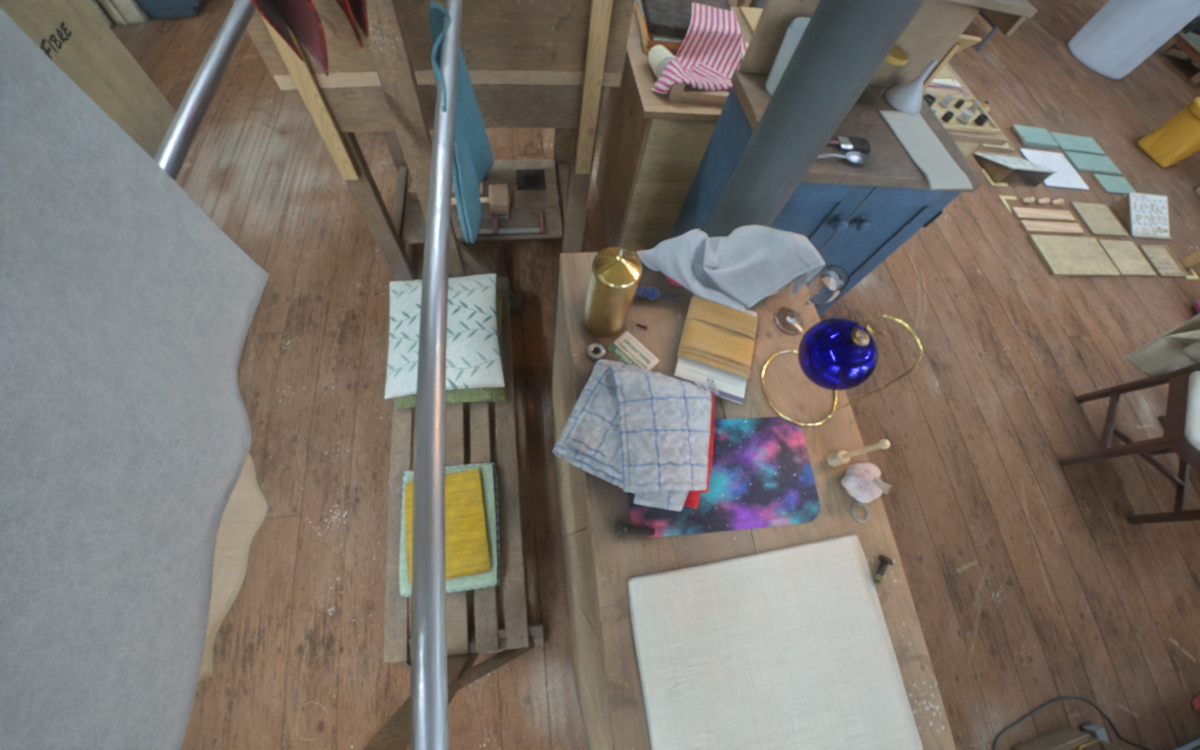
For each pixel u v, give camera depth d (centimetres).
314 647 117.3
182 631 19.4
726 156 107.4
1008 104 279.3
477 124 68.1
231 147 189.0
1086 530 154.5
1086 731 123.8
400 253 150.9
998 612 139.0
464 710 115.3
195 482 21.1
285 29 47.1
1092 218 234.0
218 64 48.8
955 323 188.9
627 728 45.0
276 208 176.9
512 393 132.3
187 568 20.4
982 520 152.1
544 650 123.5
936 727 47.3
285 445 138.9
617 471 51.8
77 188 16.9
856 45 44.9
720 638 49.0
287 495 132.8
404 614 105.9
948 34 89.2
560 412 93.8
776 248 59.6
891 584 53.7
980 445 164.7
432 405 33.7
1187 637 140.8
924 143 93.2
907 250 204.1
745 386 61.8
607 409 55.5
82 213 17.1
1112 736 125.4
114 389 16.8
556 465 128.9
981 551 147.3
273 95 205.6
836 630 50.5
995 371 180.5
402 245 152.9
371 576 126.4
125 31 220.2
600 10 82.6
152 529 18.6
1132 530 156.5
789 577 52.6
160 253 21.3
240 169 184.0
